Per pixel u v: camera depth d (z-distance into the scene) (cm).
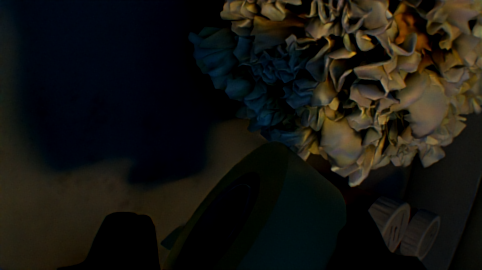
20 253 17.1
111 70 17.6
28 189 16.5
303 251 8.0
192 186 23.2
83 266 7.4
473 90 16.1
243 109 18.6
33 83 15.4
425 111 14.6
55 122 16.5
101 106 17.8
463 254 43.4
